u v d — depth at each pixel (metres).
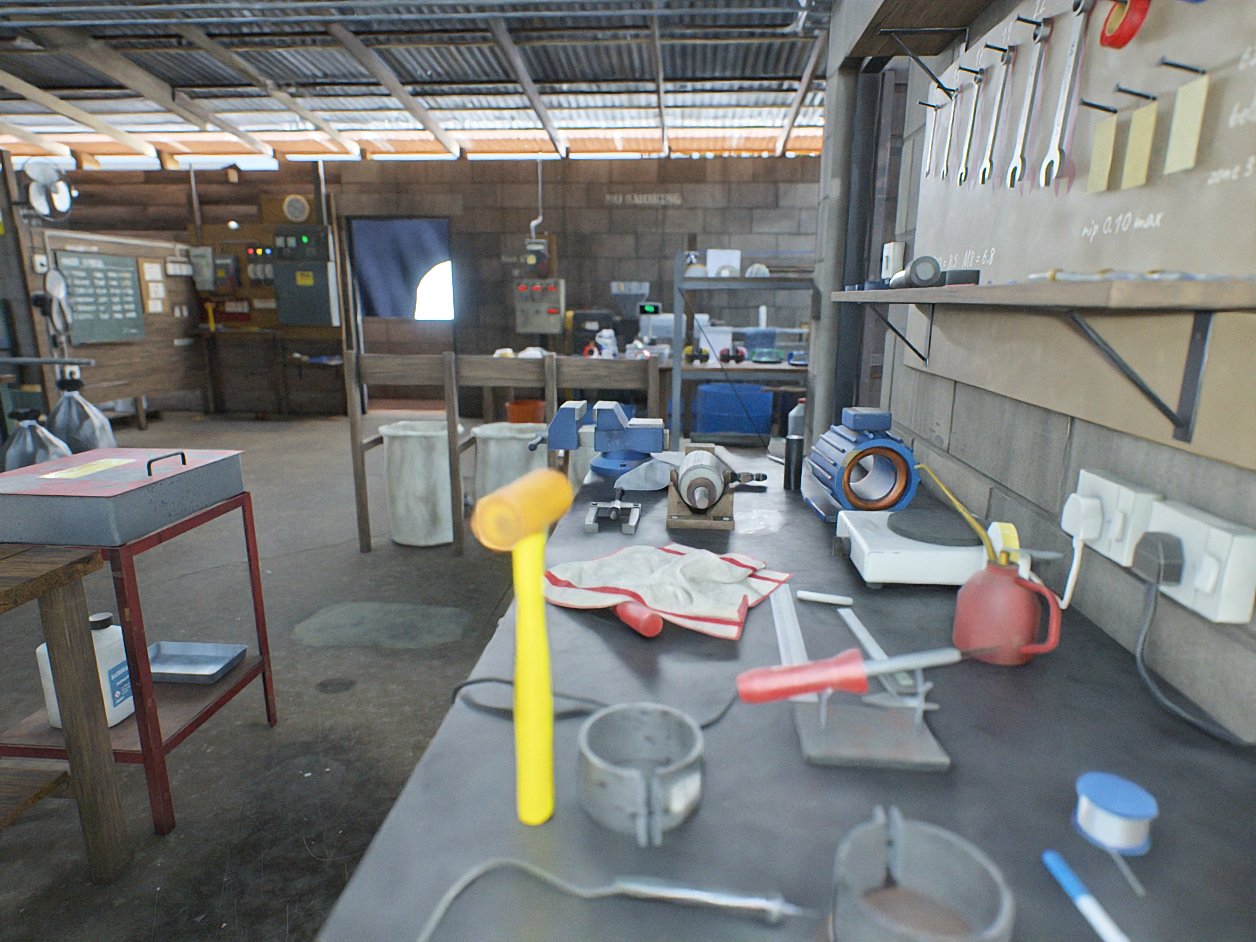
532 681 0.531
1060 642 0.862
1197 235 0.754
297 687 2.400
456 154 7.133
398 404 8.722
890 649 0.842
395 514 3.740
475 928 0.465
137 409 6.851
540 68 5.561
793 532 1.262
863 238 2.852
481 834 0.547
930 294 1.022
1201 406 0.742
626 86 5.900
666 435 1.685
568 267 7.365
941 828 0.557
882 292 1.276
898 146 2.887
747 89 5.824
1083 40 0.984
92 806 1.549
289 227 7.319
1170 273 0.699
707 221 7.166
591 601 0.933
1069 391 0.998
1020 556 0.984
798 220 7.103
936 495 1.561
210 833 1.746
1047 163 1.030
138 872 1.626
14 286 7.840
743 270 7.247
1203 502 0.758
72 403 3.612
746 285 3.237
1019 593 0.797
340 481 5.073
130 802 1.850
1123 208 0.884
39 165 5.443
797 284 3.220
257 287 7.526
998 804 0.584
